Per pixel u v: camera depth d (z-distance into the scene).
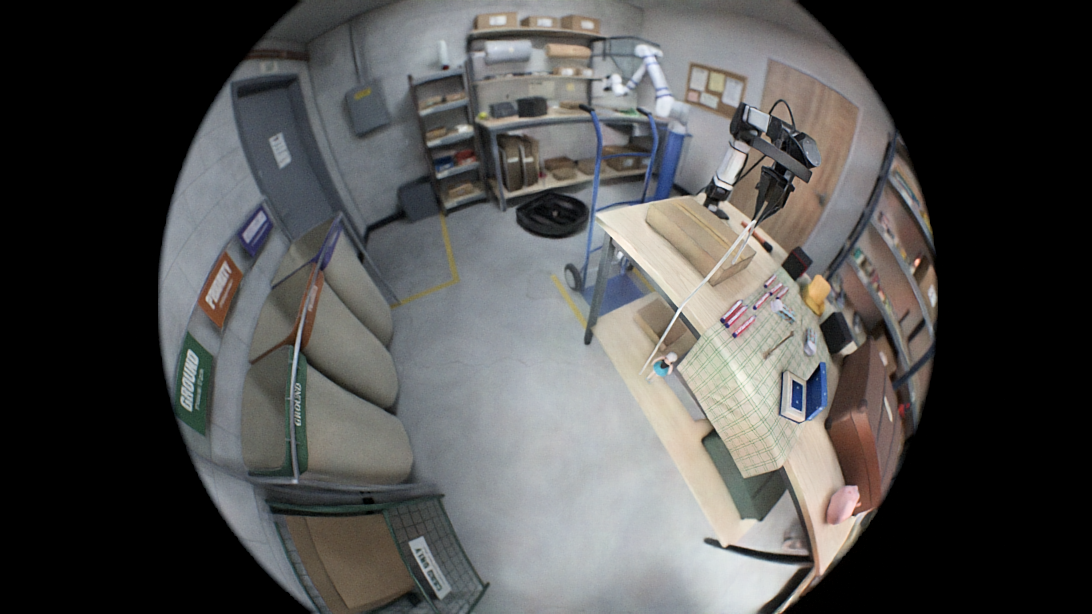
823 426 0.254
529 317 1.523
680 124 1.471
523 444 1.059
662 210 0.630
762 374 0.378
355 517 0.509
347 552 0.310
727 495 0.625
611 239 0.766
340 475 0.426
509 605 0.465
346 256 0.959
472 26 1.100
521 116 1.695
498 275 1.753
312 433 0.380
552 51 1.415
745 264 0.545
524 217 1.977
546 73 1.616
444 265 1.846
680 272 0.566
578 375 1.281
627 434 1.067
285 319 0.680
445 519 0.737
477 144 1.879
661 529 0.722
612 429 1.089
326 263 0.754
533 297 1.619
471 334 1.454
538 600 0.498
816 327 0.428
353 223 1.850
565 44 1.544
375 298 1.213
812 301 0.481
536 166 2.190
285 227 0.787
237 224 0.366
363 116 1.290
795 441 0.264
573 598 0.502
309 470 0.308
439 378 1.273
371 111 1.300
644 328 1.168
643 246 0.628
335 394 0.576
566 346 1.393
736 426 0.383
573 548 0.710
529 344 1.407
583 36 1.414
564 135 2.507
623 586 0.526
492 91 1.779
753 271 0.572
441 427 1.098
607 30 1.449
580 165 2.480
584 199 2.413
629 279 1.690
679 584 0.457
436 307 1.588
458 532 0.746
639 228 0.680
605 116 1.825
